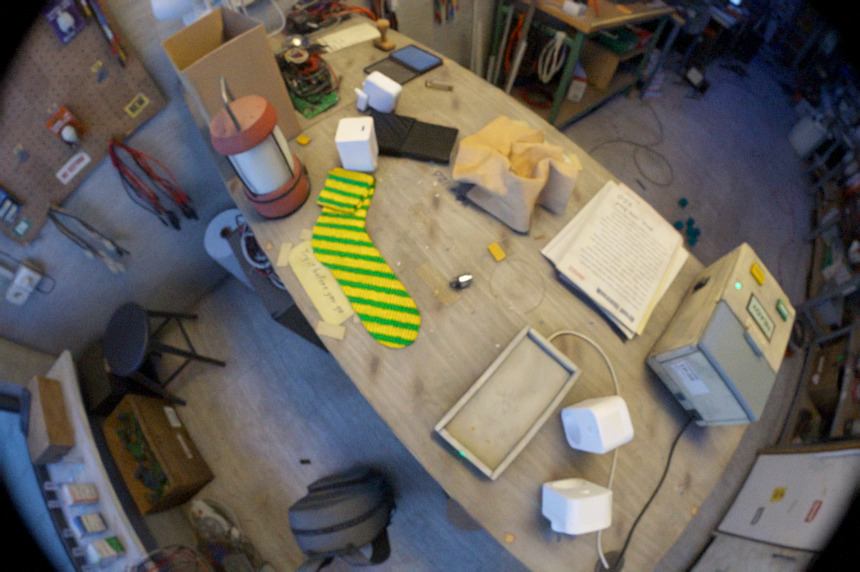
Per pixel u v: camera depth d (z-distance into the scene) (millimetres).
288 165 418
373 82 507
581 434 328
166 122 735
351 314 429
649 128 1940
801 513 537
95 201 686
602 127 1900
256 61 383
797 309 1341
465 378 401
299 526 715
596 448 295
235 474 1121
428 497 1128
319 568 685
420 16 1075
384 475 1160
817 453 668
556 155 461
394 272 453
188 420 1194
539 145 467
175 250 1106
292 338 1363
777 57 3264
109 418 898
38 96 325
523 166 491
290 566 976
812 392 1037
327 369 1317
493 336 421
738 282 315
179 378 1266
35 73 279
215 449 1156
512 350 398
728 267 345
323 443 1201
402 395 392
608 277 431
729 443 348
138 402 975
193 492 1020
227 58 344
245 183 400
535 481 350
